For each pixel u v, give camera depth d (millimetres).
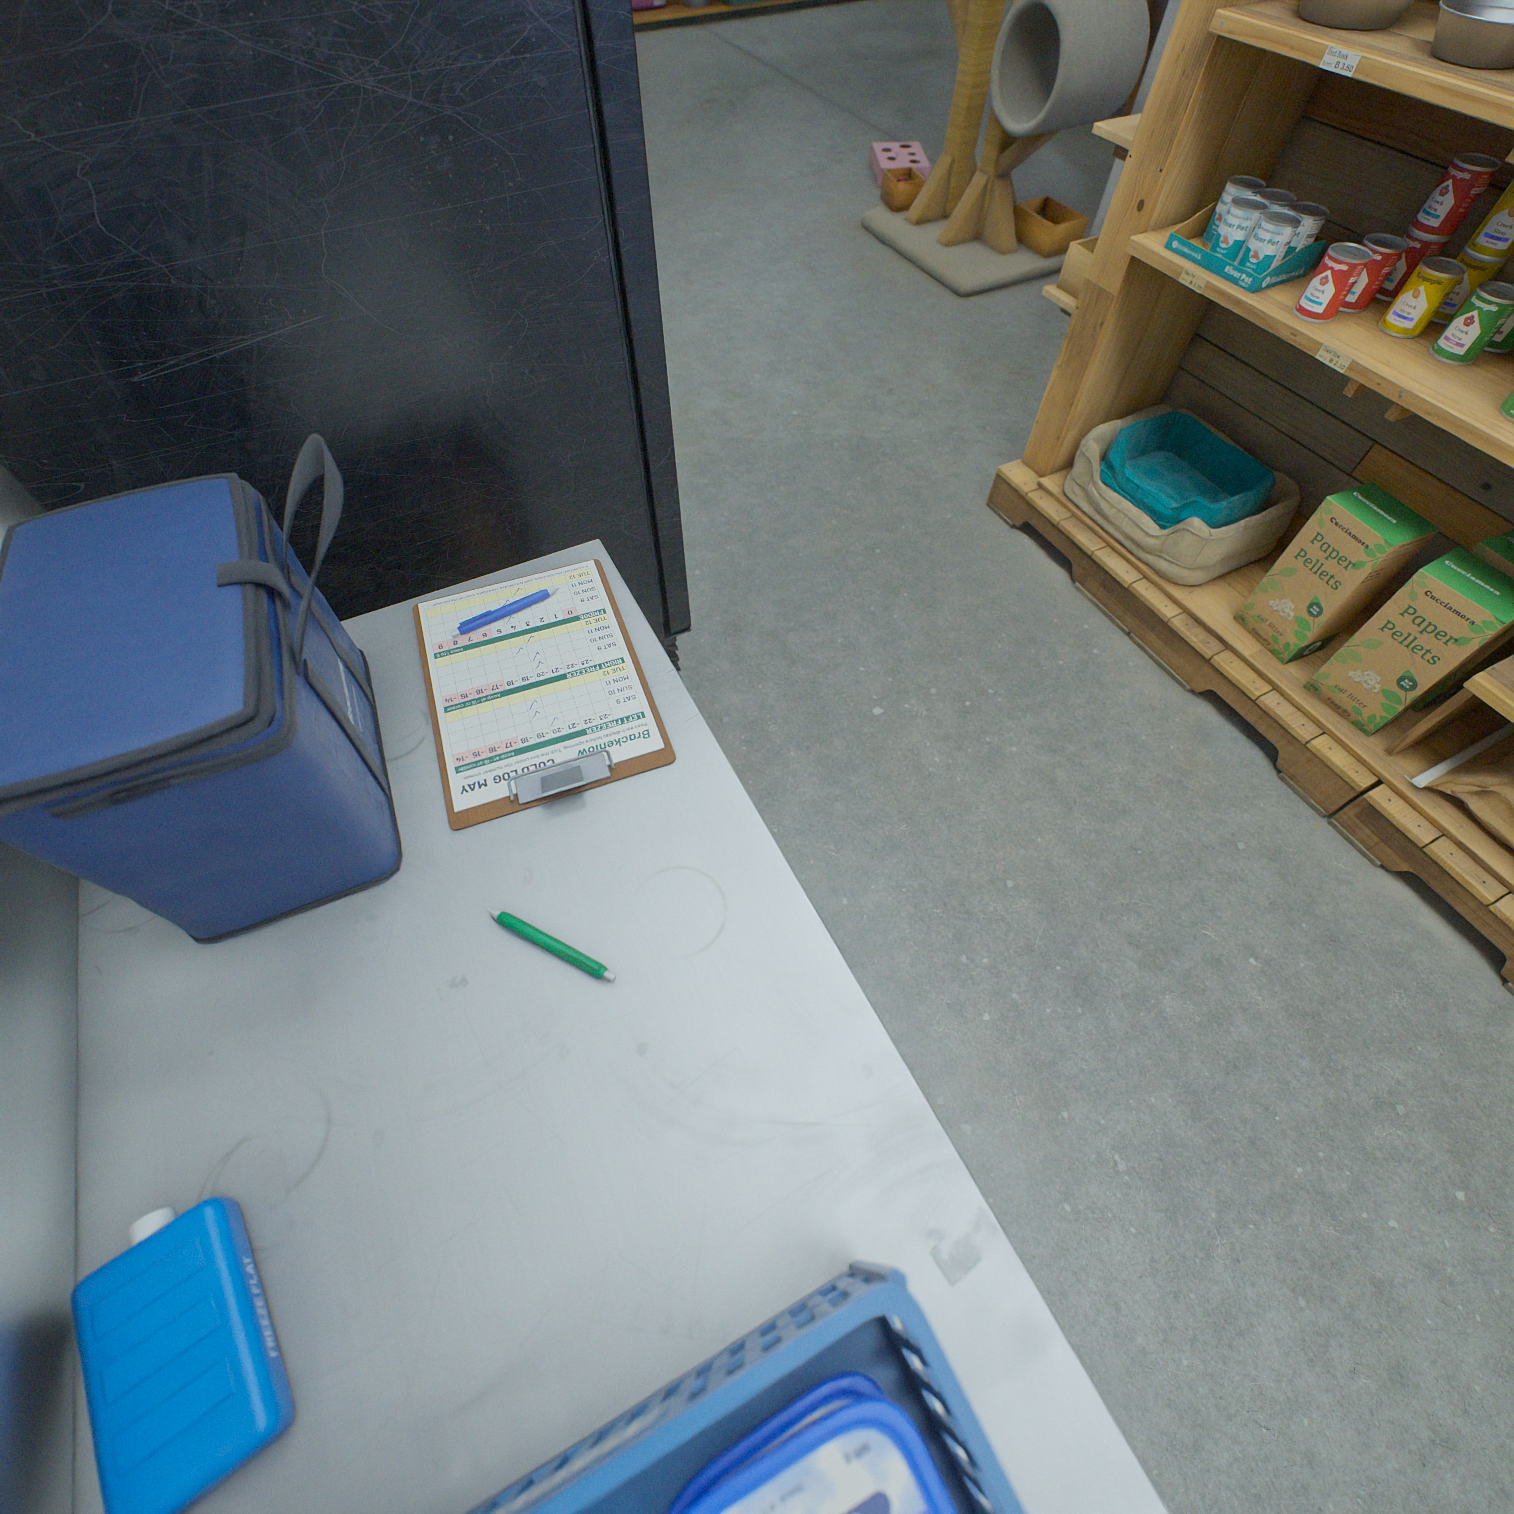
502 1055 578
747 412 2614
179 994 606
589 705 765
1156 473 1984
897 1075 568
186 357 748
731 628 2029
